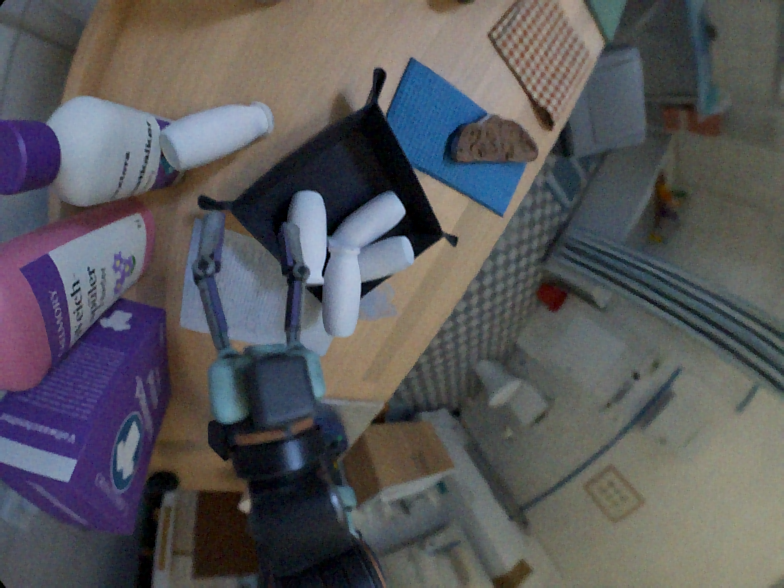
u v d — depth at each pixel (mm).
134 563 311
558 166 1480
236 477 507
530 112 295
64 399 93
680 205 1382
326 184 255
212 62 144
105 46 79
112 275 136
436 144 276
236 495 1603
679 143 1093
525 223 1650
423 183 301
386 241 258
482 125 266
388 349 443
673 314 1002
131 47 97
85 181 69
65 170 54
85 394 109
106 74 98
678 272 947
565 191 1643
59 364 105
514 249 1747
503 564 1073
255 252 263
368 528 1289
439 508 1659
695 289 835
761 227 757
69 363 114
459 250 385
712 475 729
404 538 1308
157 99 138
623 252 1295
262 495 68
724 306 679
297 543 62
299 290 131
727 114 576
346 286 238
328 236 274
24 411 60
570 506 1528
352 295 245
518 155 313
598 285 1534
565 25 219
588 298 1851
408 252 265
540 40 227
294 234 145
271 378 75
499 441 2412
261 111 171
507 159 310
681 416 1040
